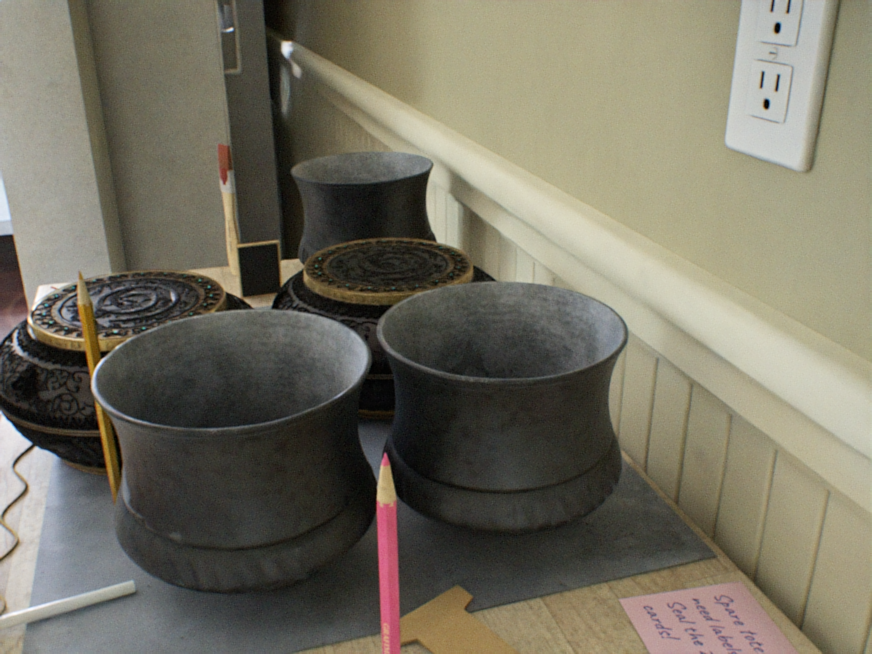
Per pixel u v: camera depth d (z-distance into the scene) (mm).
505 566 522
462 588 500
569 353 576
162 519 452
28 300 1246
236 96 2095
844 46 420
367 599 496
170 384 528
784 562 513
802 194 460
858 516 450
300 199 2188
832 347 445
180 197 1690
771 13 457
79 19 1299
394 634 351
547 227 709
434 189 1089
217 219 1727
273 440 428
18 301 3110
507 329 595
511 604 494
